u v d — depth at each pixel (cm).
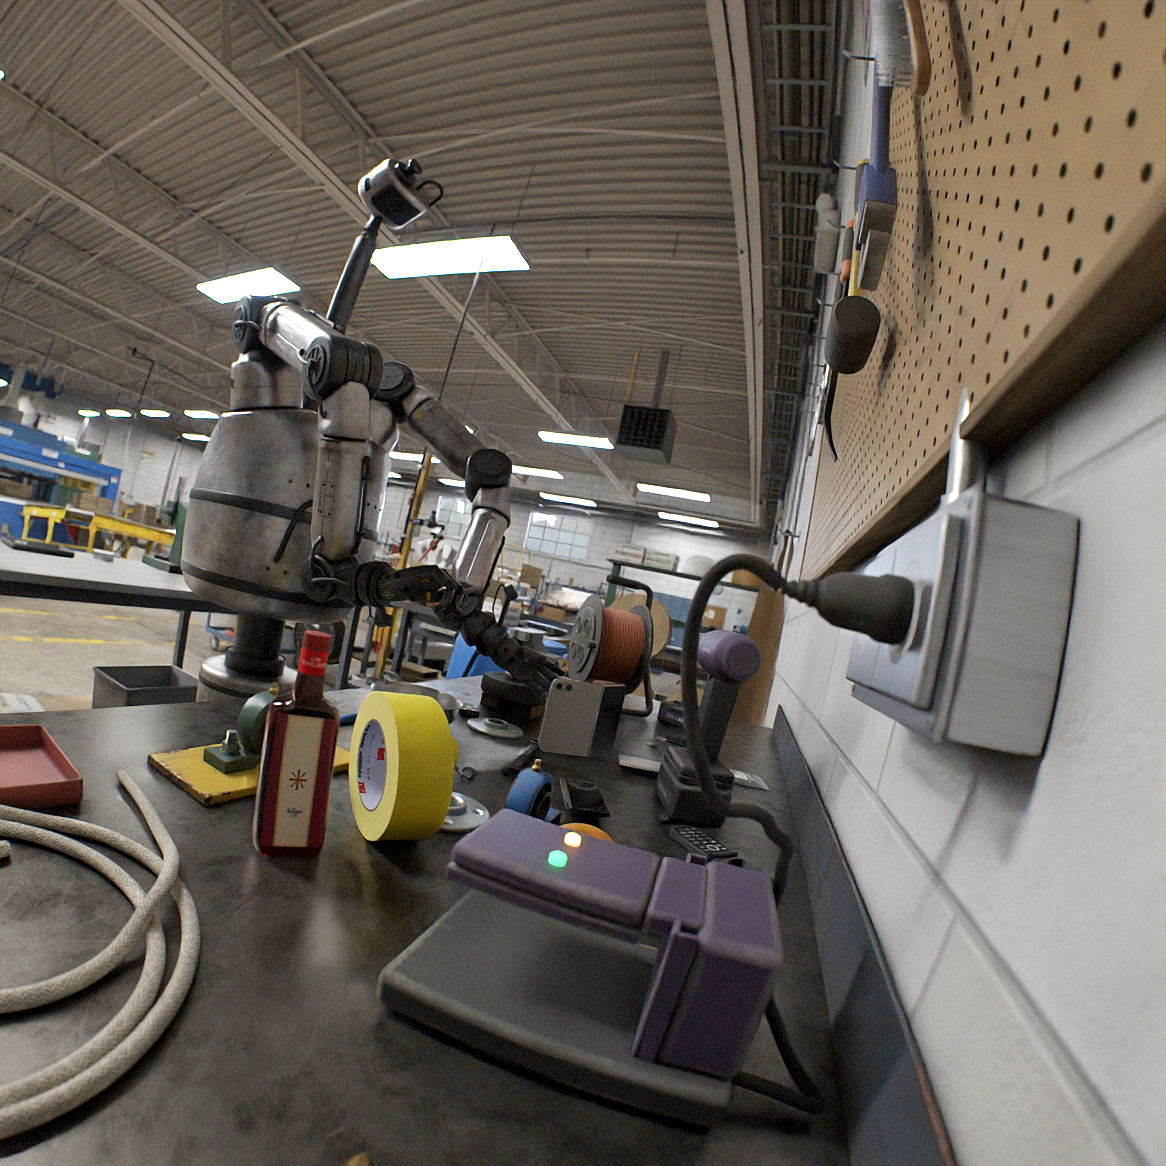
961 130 26.9
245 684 92.4
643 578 1556.8
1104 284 12.1
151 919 22.8
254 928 27.1
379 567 72.9
